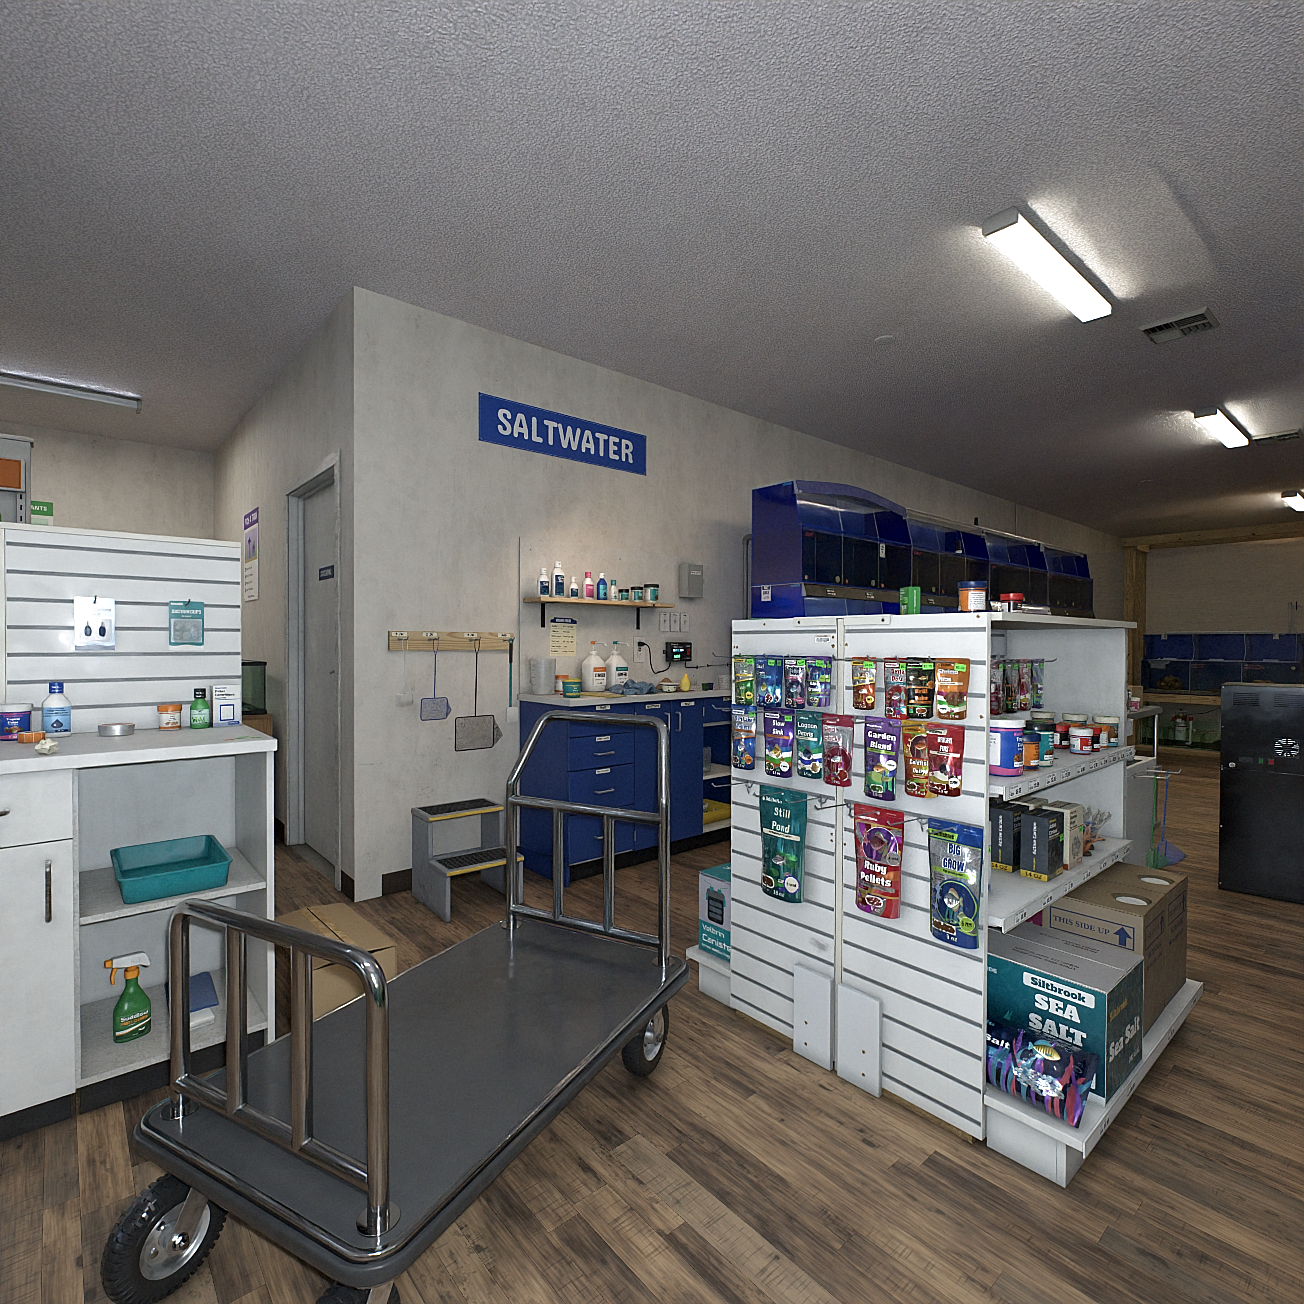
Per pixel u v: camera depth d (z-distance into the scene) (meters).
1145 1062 1.715
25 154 2.240
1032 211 2.521
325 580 3.670
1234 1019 2.148
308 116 2.078
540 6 1.716
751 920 2.116
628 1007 1.657
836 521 4.796
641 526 4.166
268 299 3.191
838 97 1.999
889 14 1.734
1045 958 1.698
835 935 1.892
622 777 3.486
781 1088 1.810
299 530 3.964
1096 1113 1.524
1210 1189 1.474
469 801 3.305
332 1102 1.310
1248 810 3.227
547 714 2.169
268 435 4.303
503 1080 1.378
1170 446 5.487
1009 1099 1.571
